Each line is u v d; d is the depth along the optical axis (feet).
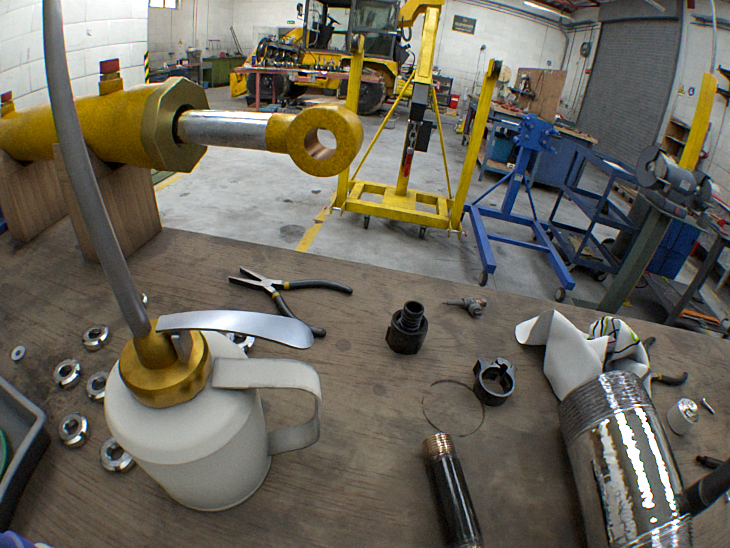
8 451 0.414
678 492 0.349
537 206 10.798
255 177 9.592
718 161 9.378
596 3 18.314
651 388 0.856
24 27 3.362
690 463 0.600
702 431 0.687
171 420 0.376
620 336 0.779
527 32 27.189
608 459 0.485
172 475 0.384
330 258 1.249
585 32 22.068
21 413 0.499
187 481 0.404
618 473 0.450
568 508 0.561
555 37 26.682
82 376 0.676
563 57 26.762
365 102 19.943
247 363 0.469
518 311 1.123
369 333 0.961
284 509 0.543
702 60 8.841
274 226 7.286
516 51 28.724
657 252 6.850
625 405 0.538
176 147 0.831
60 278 0.946
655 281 6.274
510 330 1.037
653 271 7.180
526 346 0.983
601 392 0.593
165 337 0.376
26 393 0.577
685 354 1.004
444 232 8.036
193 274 1.074
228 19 29.994
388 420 0.738
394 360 0.889
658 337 1.082
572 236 8.065
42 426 0.461
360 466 0.638
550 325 0.915
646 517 0.347
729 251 7.237
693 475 0.563
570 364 0.784
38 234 1.146
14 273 0.913
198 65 25.919
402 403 0.780
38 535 0.320
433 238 7.705
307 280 1.086
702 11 6.893
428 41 4.317
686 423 0.666
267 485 0.577
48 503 0.395
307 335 0.431
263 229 7.129
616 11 15.686
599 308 5.850
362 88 19.518
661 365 0.947
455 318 1.057
